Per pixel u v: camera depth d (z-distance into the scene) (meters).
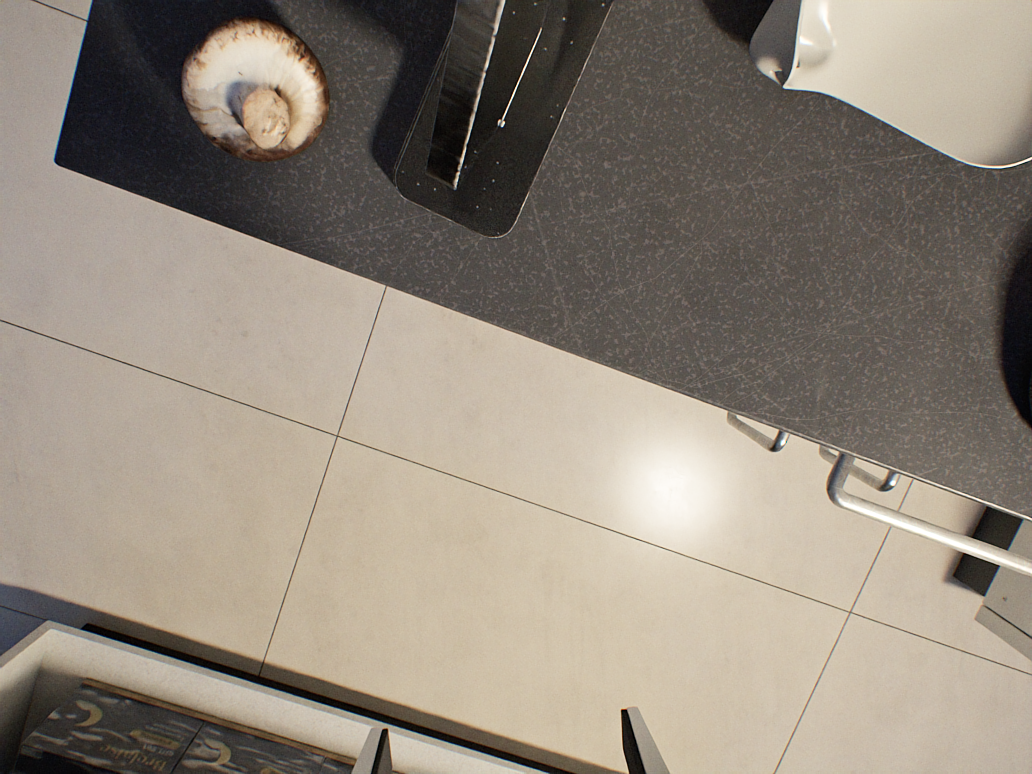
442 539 1.268
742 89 0.273
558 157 0.275
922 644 1.335
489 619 1.298
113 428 1.214
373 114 0.270
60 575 1.258
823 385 0.295
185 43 0.264
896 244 0.285
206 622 1.282
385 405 1.221
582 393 1.228
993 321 0.292
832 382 0.295
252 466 1.233
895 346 0.293
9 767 1.195
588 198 0.278
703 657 1.326
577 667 1.321
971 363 0.295
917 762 1.381
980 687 1.355
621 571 1.290
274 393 1.211
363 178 0.274
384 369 1.210
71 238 1.155
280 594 1.277
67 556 1.252
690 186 0.279
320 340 1.198
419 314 1.195
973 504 1.288
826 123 0.276
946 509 1.288
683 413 1.240
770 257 0.284
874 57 0.268
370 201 0.276
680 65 0.270
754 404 0.295
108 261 1.164
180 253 1.165
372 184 0.275
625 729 0.222
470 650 1.308
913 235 0.285
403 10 0.264
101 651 1.179
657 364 0.291
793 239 0.283
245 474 1.235
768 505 1.276
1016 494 0.306
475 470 1.247
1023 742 1.380
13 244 1.154
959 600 1.321
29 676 1.151
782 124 0.275
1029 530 1.169
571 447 1.245
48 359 1.189
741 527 1.282
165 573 1.263
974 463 0.303
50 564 1.253
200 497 1.240
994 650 1.342
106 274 1.167
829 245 0.284
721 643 1.322
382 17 0.264
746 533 1.284
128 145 0.269
